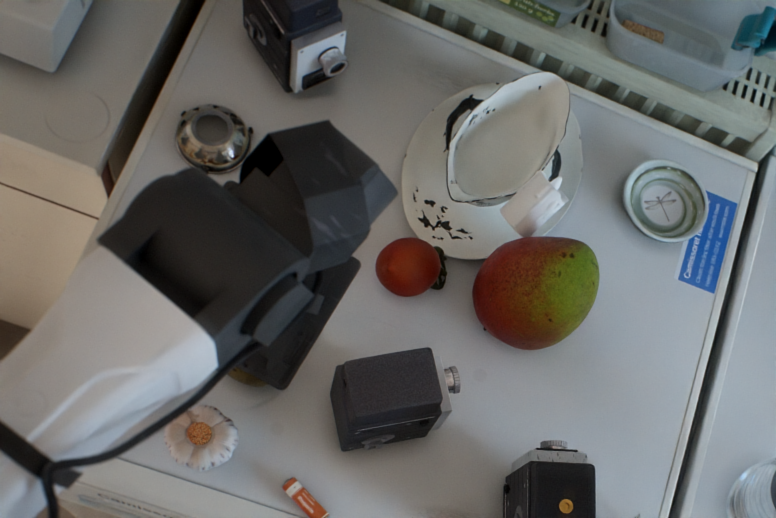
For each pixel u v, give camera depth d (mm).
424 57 1068
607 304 1059
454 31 1115
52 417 427
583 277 915
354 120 1029
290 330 648
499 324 941
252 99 1004
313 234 520
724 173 1139
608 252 1074
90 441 446
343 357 968
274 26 929
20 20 897
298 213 525
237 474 915
